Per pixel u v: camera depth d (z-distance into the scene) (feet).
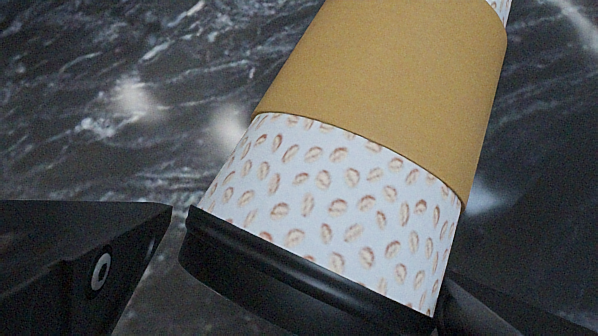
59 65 0.729
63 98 0.714
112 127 0.702
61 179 0.678
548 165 0.700
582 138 0.713
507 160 0.701
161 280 0.641
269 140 0.296
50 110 0.708
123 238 0.233
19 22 0.750
